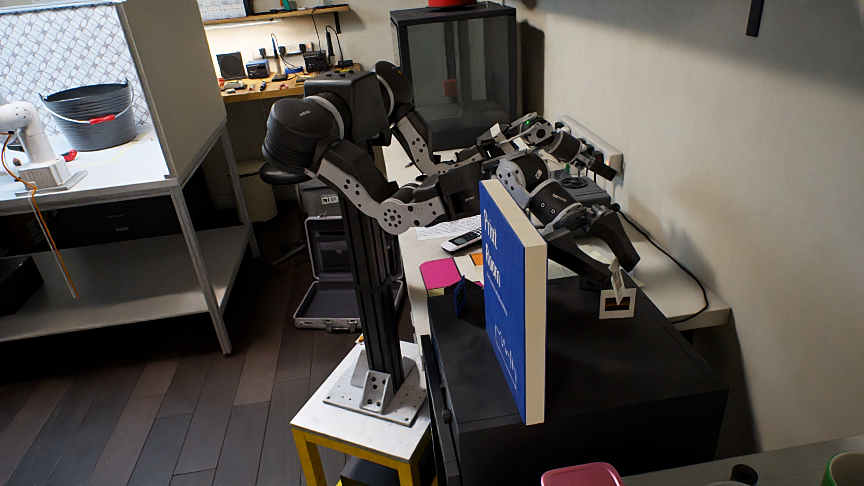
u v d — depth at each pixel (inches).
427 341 36.52
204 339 96.15
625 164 55.53
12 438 78.74
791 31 31.90
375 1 130.78
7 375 91.89
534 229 22.45
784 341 36.06
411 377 54.74
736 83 37.25
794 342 35.16
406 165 74.59
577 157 44.62
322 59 127.51
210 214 146.05
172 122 76.76
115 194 76.22
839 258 30.73
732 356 41.98
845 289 30.61
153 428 78.10
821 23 29.77
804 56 31.22
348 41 134.04
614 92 55.76
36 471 72.92
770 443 38.91
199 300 90.55
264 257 121.66
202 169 141.47
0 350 98.57
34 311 92.00
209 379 86.50
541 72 77.79
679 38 43.15
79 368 91.91
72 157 87.76
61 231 131.59
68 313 90.49
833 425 32.86
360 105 39.16
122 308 90.42
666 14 44.49
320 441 50.68
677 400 26.50
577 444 26.98
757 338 38.75
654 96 48.11
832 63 29.42
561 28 67.83
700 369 27.92
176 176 75.83
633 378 27.73
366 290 47.46
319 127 35.13
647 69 48.66
